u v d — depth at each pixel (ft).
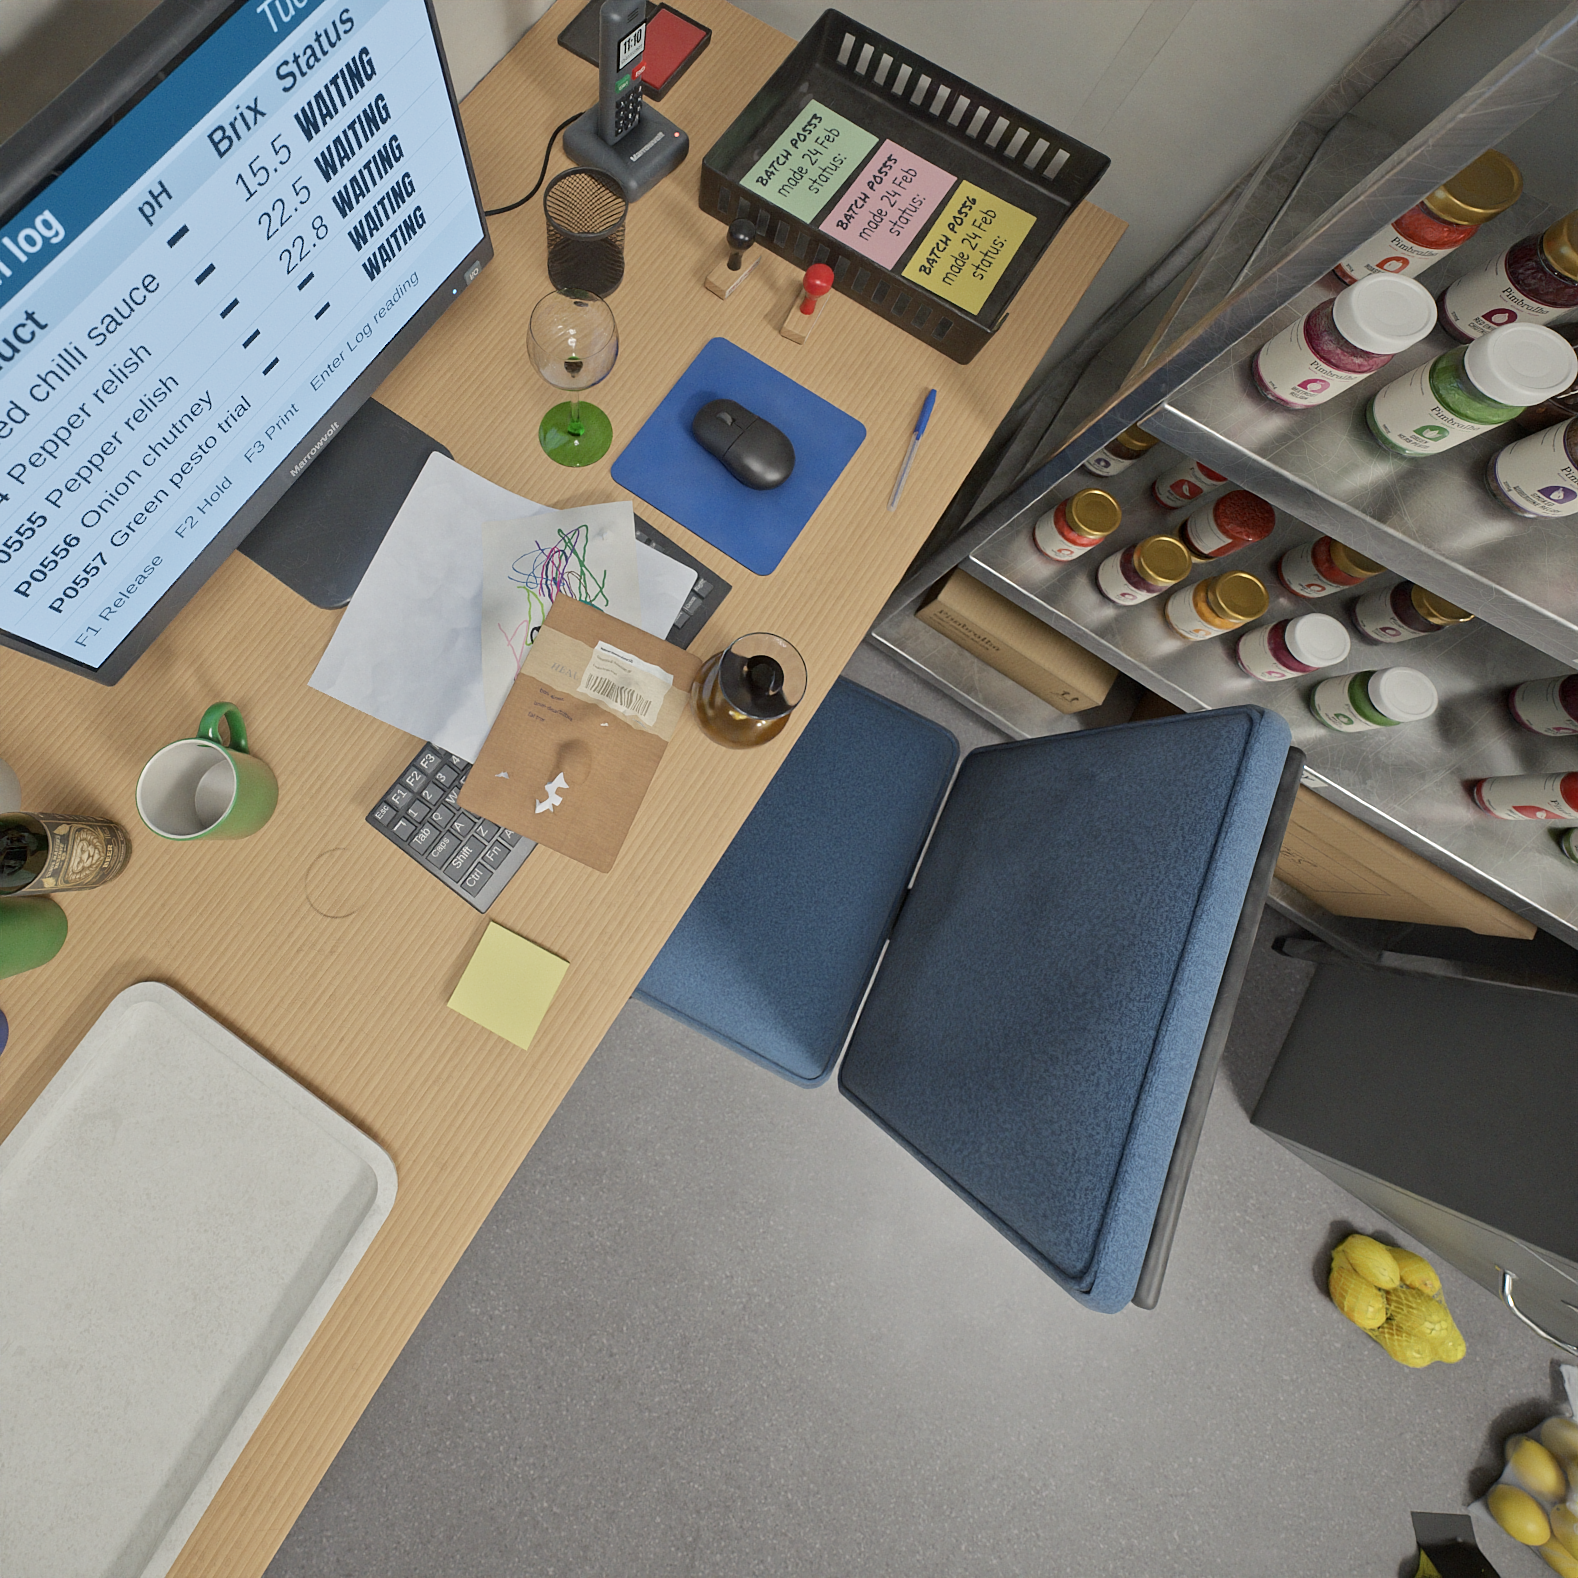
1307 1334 4.205
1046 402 3.469
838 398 2.775
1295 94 2.537
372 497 2.605
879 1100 2.641
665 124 2.900
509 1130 2.207
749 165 2.994
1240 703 3.144
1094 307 3.481
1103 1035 1.899
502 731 2.385
